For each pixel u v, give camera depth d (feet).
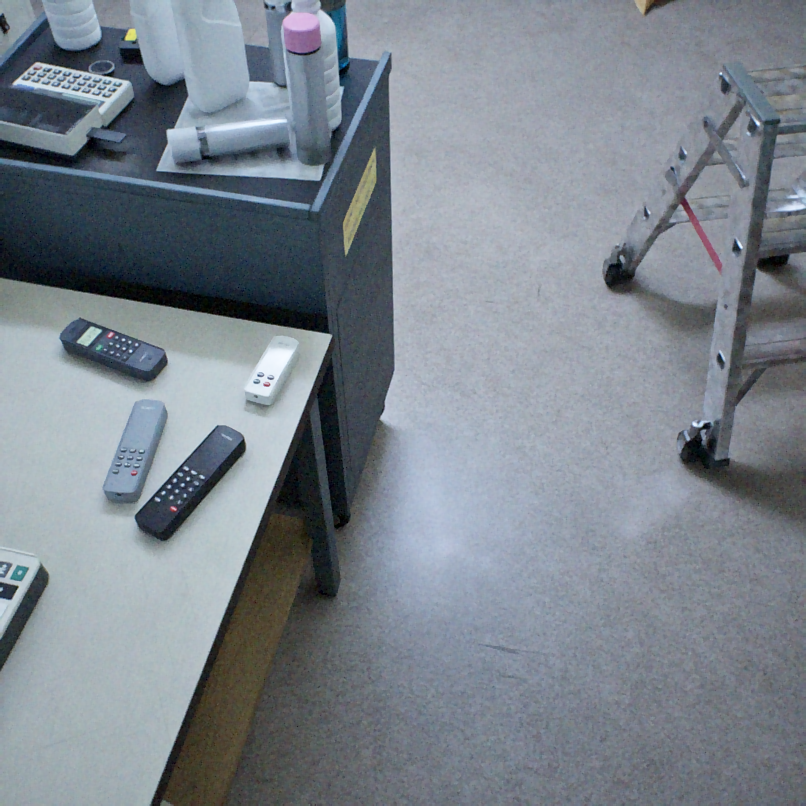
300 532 5.552
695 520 6.522
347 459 5.641
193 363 4.157
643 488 6.695
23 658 3.264
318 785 5.368
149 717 3.131
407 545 6.389
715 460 6.581
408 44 10.592
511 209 8.709
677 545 6.393
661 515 6.548
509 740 5.536
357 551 6.358
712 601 6.122
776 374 7.397
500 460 6.852
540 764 5.446
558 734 5.559
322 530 5.413
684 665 5.838
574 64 10.327
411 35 10.719
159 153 4.295
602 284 8.058
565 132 9.500
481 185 8.940
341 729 5.576
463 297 7.952
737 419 7.103
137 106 4.539
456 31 10.778
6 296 4.429
